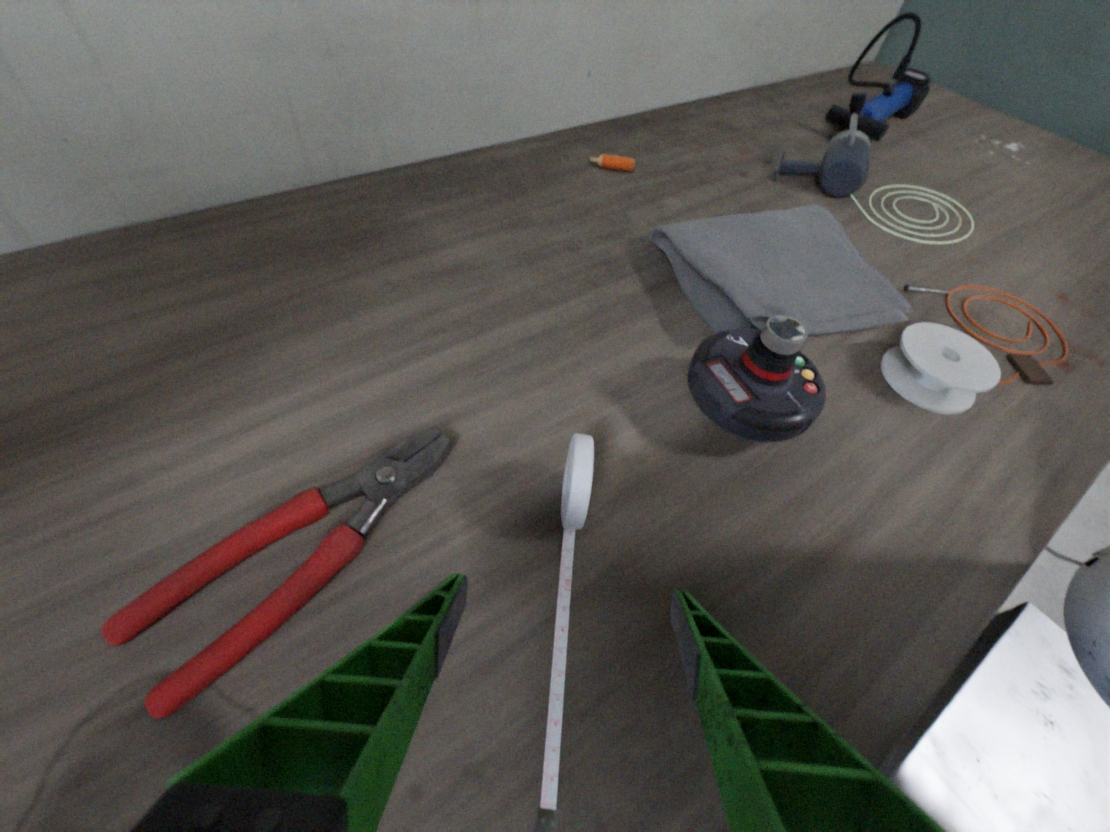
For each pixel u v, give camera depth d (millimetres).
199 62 375
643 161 568
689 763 225
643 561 280
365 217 450
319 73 423
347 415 319
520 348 370
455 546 274
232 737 101
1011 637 413
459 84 498
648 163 566
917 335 383
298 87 421
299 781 107
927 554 300
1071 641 264
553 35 521
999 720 374
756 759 118
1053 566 1344
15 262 372
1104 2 675
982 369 367
